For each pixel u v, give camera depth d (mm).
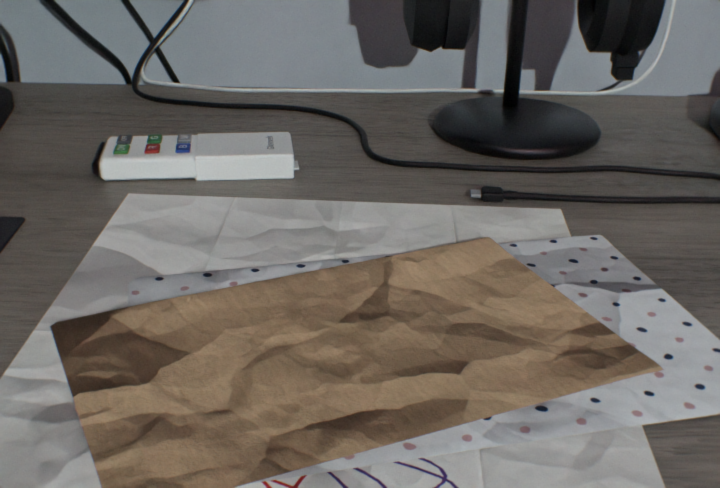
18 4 788
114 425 354
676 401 377
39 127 669
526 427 359
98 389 375
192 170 580
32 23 795
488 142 630
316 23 794
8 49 806
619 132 685
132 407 364
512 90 695
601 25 609
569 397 378
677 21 792
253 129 675
